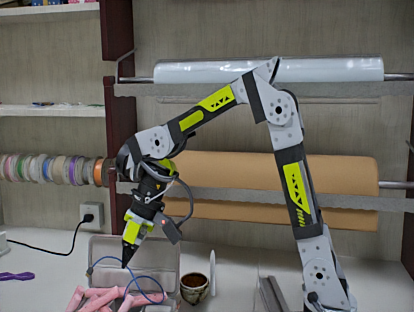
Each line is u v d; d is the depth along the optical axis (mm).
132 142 697
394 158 992
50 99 1215
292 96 595
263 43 1027
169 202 972
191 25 1066
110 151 989
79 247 1145
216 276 968
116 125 1004
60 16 1065
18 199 1309
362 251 1051
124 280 786
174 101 1114
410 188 887
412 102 960
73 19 1127
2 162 1176
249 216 924
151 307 753
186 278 877
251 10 1020
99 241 804
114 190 1005
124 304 713
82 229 1265
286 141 596
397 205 832
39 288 928
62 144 1231
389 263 1018
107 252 801
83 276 980
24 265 1042
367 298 864
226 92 615
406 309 822
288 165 596
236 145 1090
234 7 1029
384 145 993
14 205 1318
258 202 916
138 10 1096
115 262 799
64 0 1032
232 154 971
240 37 1038
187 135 719
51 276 982
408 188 888
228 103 619
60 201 1268
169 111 1123
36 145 1256
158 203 709
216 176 939
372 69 836
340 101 1002
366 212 857
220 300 866
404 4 929
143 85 950
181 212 967
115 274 788
